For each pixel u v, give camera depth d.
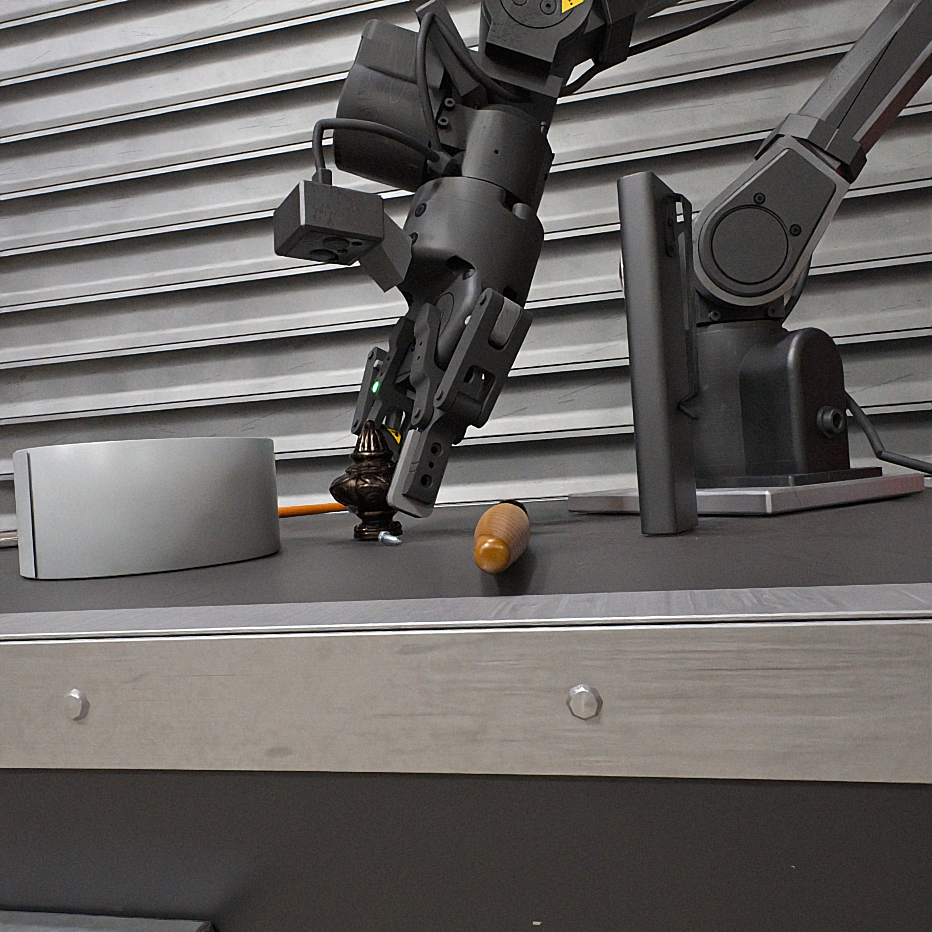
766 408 0.398
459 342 0.358
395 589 0.212
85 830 0.172
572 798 0.149
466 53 0.411
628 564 0.229
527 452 0.941
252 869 0.164
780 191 0.402
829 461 0.396
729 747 0.142
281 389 1.009
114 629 0.172
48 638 0.174
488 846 0.153
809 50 0.854
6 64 1.110
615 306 0.912
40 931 0.165
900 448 0.849
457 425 0.361
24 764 0.174
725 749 0.142
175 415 1.048
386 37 0.418
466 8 0.955
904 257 0.835
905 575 0.180
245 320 1.028
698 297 0.417
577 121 0.926
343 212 0.365
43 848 0.174
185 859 0.167
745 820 0.142
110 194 1.071
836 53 0.848
